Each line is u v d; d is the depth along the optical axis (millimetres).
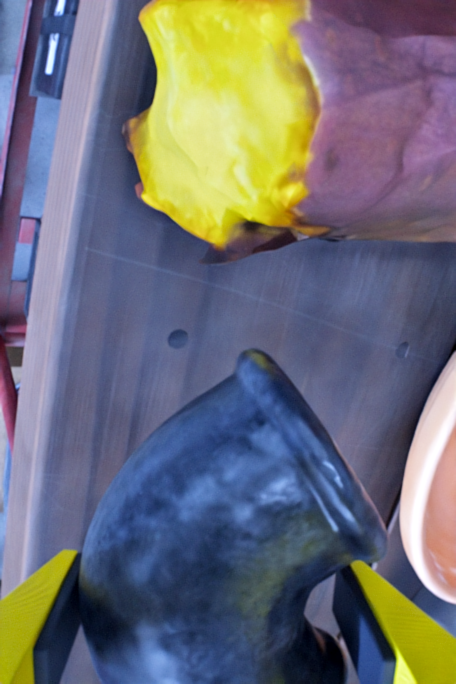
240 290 184
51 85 756
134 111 153
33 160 1050
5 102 994
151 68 150
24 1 939
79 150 154
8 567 223
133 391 185
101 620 84
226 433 84
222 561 79
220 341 189
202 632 79
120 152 156
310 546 81
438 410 204
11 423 763
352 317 203
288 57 109
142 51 147
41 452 182
